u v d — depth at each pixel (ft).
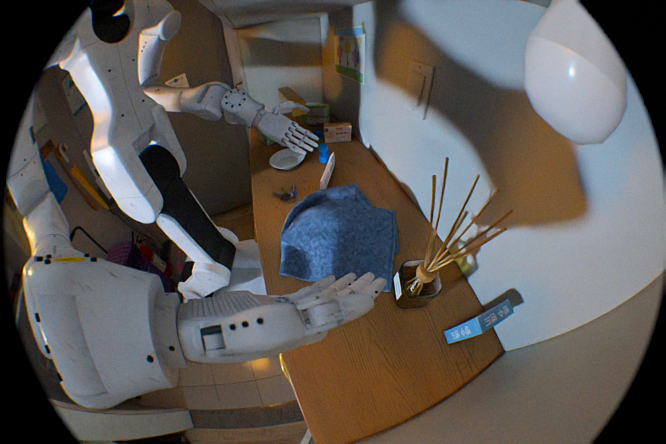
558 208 0.461
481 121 0.719
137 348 0.189
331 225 1.261
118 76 0.462
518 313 0.735
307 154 2.007
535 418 0.177
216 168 4.410
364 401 0.769
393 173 1.745
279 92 2.397
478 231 0.981
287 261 1.210
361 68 1.510
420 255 1.279
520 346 0.698
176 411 1.964
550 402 0.181
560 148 0.378
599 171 0.232
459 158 0.964
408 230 1.403
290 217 1.326
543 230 0.557
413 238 1.361
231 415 2.421
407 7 0.670
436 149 1.122
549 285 0.539
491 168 0.772
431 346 0.922
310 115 2.355
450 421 0.480
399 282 1.015
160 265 3.930
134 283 0.241
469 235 1.063
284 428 2.394
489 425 0.303
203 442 1.861
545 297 0.560
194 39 1.919
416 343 0.943
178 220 1.475
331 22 1.555
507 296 0.817
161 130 1.084
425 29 0.690
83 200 1.795
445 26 0.568
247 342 0.212
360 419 0.706
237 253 3.278
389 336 0.981
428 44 0.747
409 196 1.616
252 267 3.367
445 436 0.391
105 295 0.176
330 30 1.674
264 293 3.113
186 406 2.330
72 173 1.367
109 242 2.567
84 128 1.445
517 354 0.650
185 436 1.826
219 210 5.432
